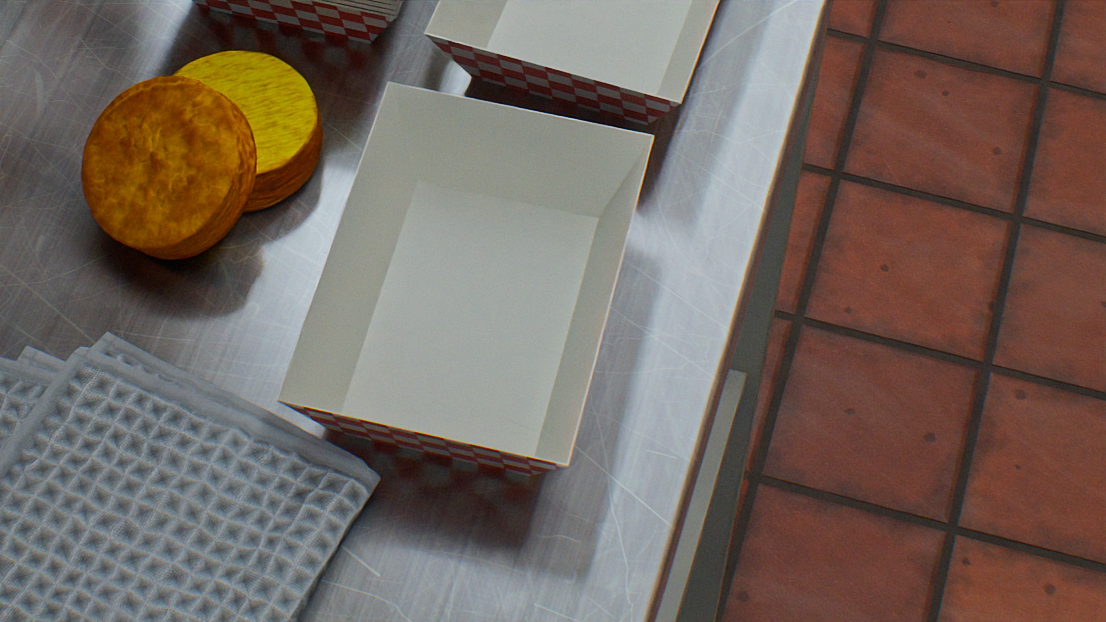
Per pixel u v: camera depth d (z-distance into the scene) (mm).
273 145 1097
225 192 1059
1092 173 2248
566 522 1005
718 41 1168
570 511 1009
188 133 1070
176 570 979
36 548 986
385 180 1089
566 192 1100
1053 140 2273
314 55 1164
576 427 985
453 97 1094
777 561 1998
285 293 1078
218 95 1075
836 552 2003
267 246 1094
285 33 1173
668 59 1161
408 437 1002
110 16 1181
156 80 1086
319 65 1161
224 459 1012
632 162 1087
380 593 985
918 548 2004
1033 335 2136
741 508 2032
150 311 1073
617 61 1160
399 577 990
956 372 2113
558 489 1015
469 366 1053
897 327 2143
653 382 1048
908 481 2045
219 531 991
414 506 1011
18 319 1070
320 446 1019
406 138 1108
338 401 1037
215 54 1132
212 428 1021
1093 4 2379
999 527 2015
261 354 1058
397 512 1009
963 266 2183
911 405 2092
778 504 2032
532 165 1099
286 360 1056
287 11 1156
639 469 1021
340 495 998
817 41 1171
